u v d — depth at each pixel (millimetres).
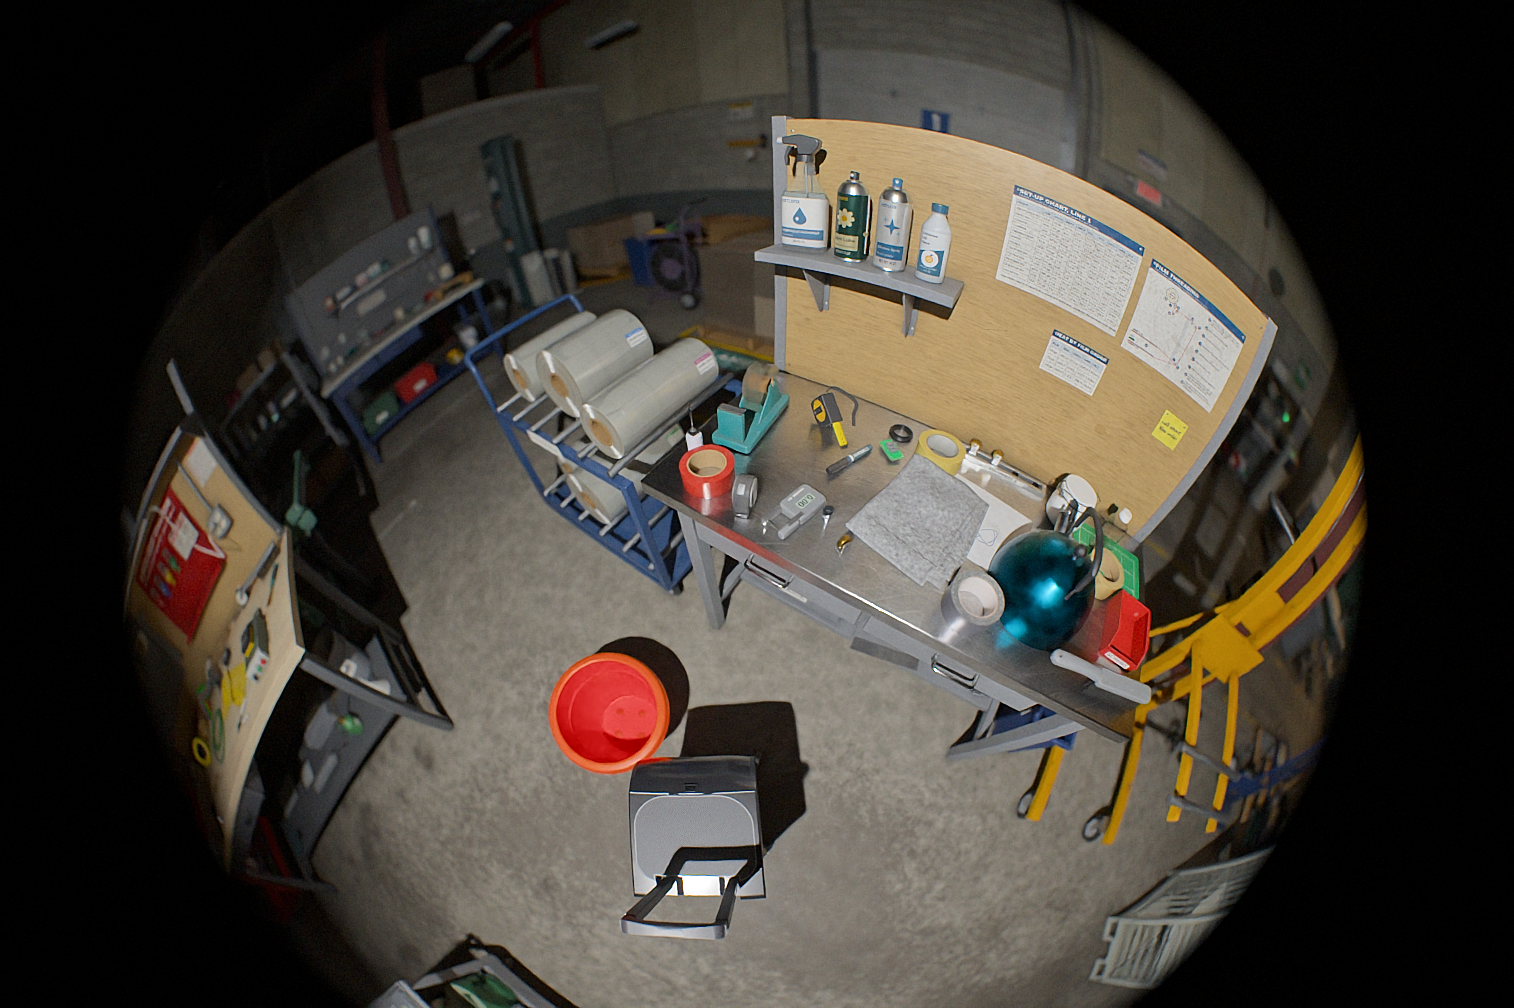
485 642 1485
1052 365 603
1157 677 1101
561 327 1218
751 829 637
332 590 1030
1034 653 557
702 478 775
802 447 888
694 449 828
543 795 1103
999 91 1316
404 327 2023
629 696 1348
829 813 1069
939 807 1027
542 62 2540
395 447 2503
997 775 1057
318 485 2010
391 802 950
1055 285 484
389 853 776
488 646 1474
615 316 1100
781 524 759
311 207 1142
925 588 657
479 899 767
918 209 549
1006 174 382
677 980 652
